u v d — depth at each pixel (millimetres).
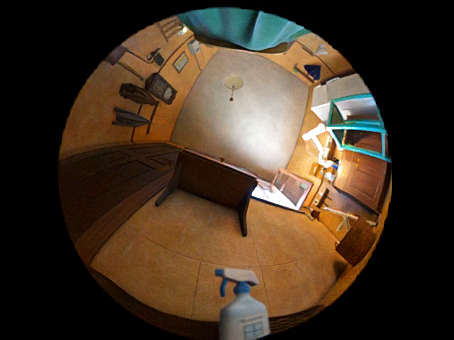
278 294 132
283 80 1665
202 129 2198
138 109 855
